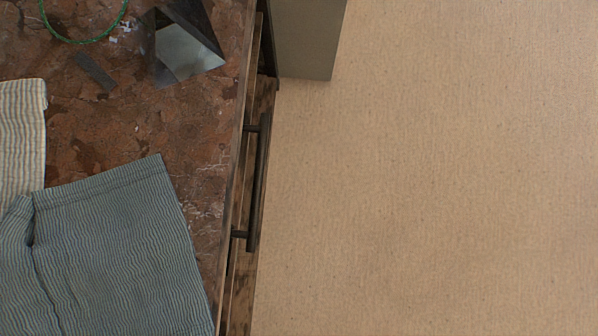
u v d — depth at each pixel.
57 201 0.445
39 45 0.476
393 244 1.178
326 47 1.015
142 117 0.465
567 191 1.192
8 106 0.449
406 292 1.162
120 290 0.433
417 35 1.252
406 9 1.262
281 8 0.860
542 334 1.146
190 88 0.468
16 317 0.412
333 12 0.855
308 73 1.187
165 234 0.439
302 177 1.203
